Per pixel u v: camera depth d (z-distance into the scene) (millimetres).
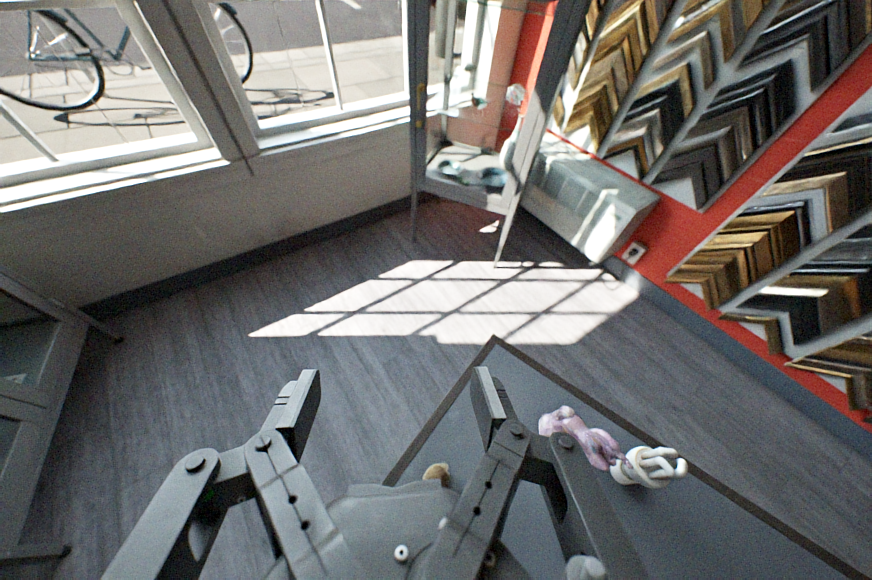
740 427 1356
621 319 1656
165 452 1167
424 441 460
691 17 1139
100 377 1316
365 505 97
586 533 96
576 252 1949
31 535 1017
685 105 1250
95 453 1156
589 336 1579
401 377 1384
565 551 108
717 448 1298
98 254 1288
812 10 941
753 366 1480
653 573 392
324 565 77
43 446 998
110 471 1126
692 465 467
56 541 1012
